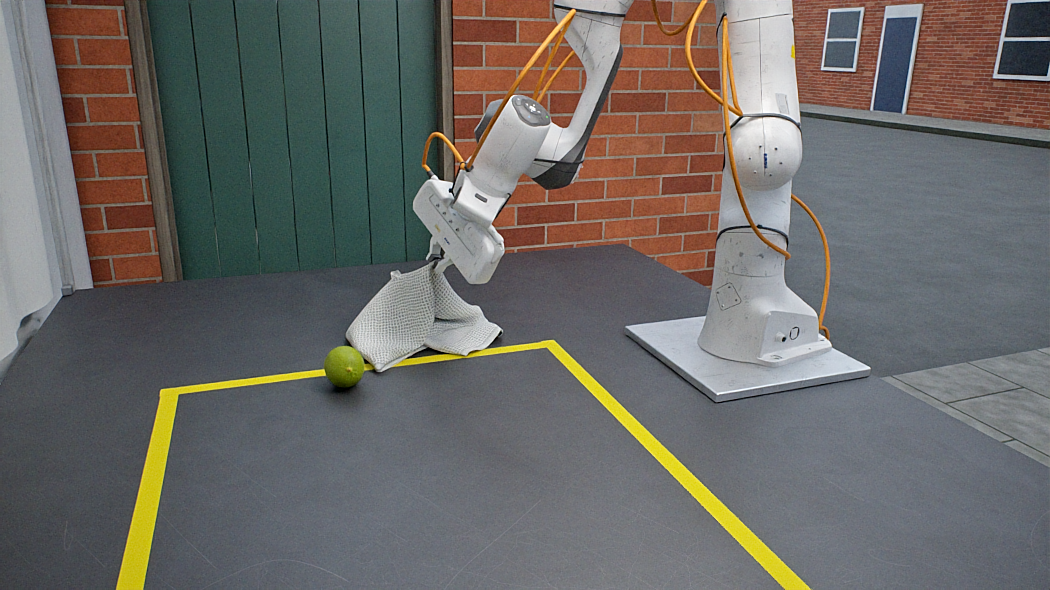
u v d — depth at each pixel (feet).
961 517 2.723
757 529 2.637
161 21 6.753
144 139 6.802
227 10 6.915
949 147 37.448
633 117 8.473
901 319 13.249
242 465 2.989
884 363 11.367
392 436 3.227
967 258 17.249
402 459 3.049
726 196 3.961
